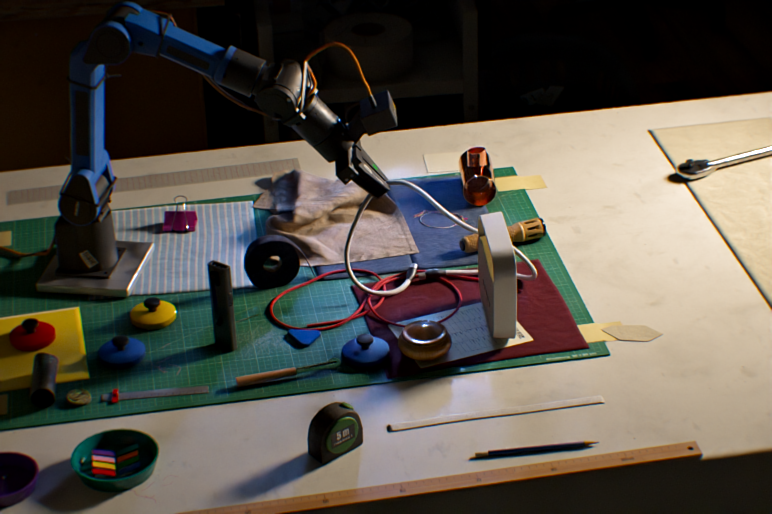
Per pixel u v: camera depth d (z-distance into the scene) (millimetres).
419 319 2588
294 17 4717
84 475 2248
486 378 2458
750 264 2706
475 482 2244
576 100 5071
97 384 2465
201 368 2494
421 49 4683
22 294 2684
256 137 5205
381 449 2320
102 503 2235
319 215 2811
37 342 2540
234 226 2848
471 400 2413
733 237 2780
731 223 2819
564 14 5730
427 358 2472
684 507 657
